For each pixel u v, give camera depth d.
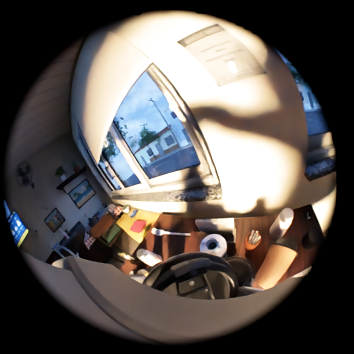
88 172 1.453
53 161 0.785
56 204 0.765
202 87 0.138
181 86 0.156
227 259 0.111
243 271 0.066
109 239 0.918
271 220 0.150
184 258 0.056
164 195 0.482
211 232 0.240
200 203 0.383
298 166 0.077
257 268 0.078
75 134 0.748
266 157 0.148
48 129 0.448
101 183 1.416
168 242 0.331
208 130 0.204
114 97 0.207
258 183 0.197
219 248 0.132
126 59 0.093
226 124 0.170
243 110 0.125
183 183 0.419
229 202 0.299
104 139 0.386
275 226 0.104
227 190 0.276
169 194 0.464
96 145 0.492
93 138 0.463
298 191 0.092
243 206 0.272
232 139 0.183
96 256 0.858
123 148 0.505
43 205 0.499
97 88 0.195
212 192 0.303
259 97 0.080
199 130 0.248
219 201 0.322
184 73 0.126
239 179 0.231
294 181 0.101
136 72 0.125
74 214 1.044
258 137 0.139
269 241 0.110
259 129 0.126
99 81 0.167
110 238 0.933
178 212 0.522
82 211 1.201
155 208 0.652
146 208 0.753
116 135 0.472
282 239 0.059
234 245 0.184
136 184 0.694
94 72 0.129
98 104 0.256
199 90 0.146
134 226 0.617
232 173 0.235
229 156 0.213
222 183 0.273
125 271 0.241
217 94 0.134
